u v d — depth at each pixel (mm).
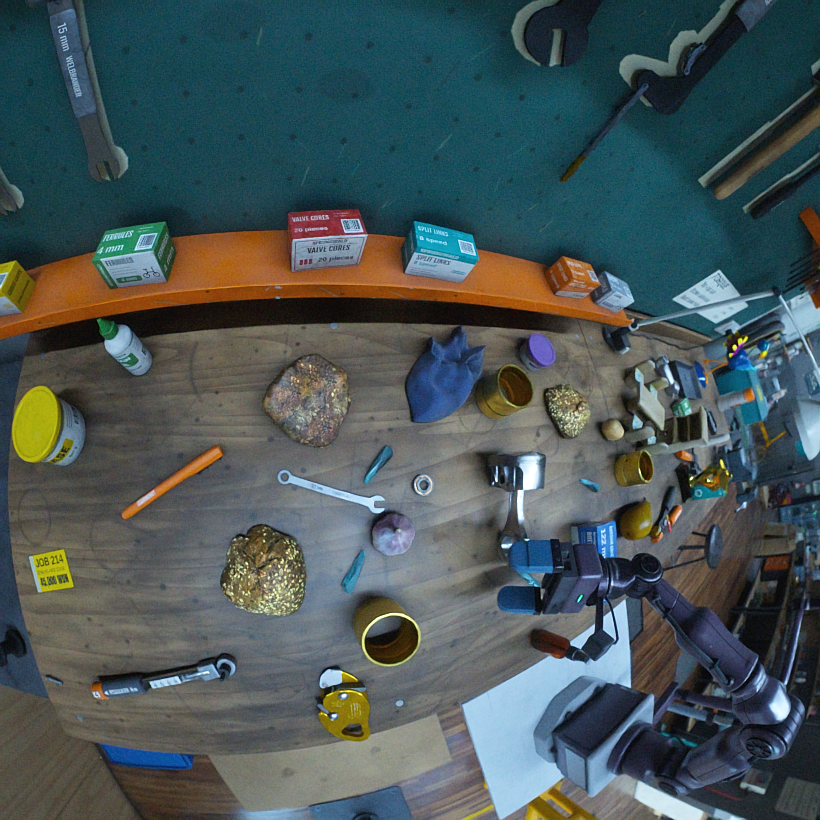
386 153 245
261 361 404
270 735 240
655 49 103
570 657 329
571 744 312
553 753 350
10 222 101
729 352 837
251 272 284
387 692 320
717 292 604
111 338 246
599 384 655
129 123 116
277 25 97
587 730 329
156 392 334
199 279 261
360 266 334
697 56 89
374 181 278
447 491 445
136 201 192
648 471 562
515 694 422
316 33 113
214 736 208
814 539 3378
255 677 270
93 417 283
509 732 387
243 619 295
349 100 181
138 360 303
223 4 64
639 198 313
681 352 967
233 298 277
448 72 164
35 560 179
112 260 186
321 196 282
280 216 293
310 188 268
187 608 270
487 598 414
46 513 212
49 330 267
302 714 270
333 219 281
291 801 602
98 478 268
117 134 117
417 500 426
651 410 622
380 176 273
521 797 321
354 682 309
